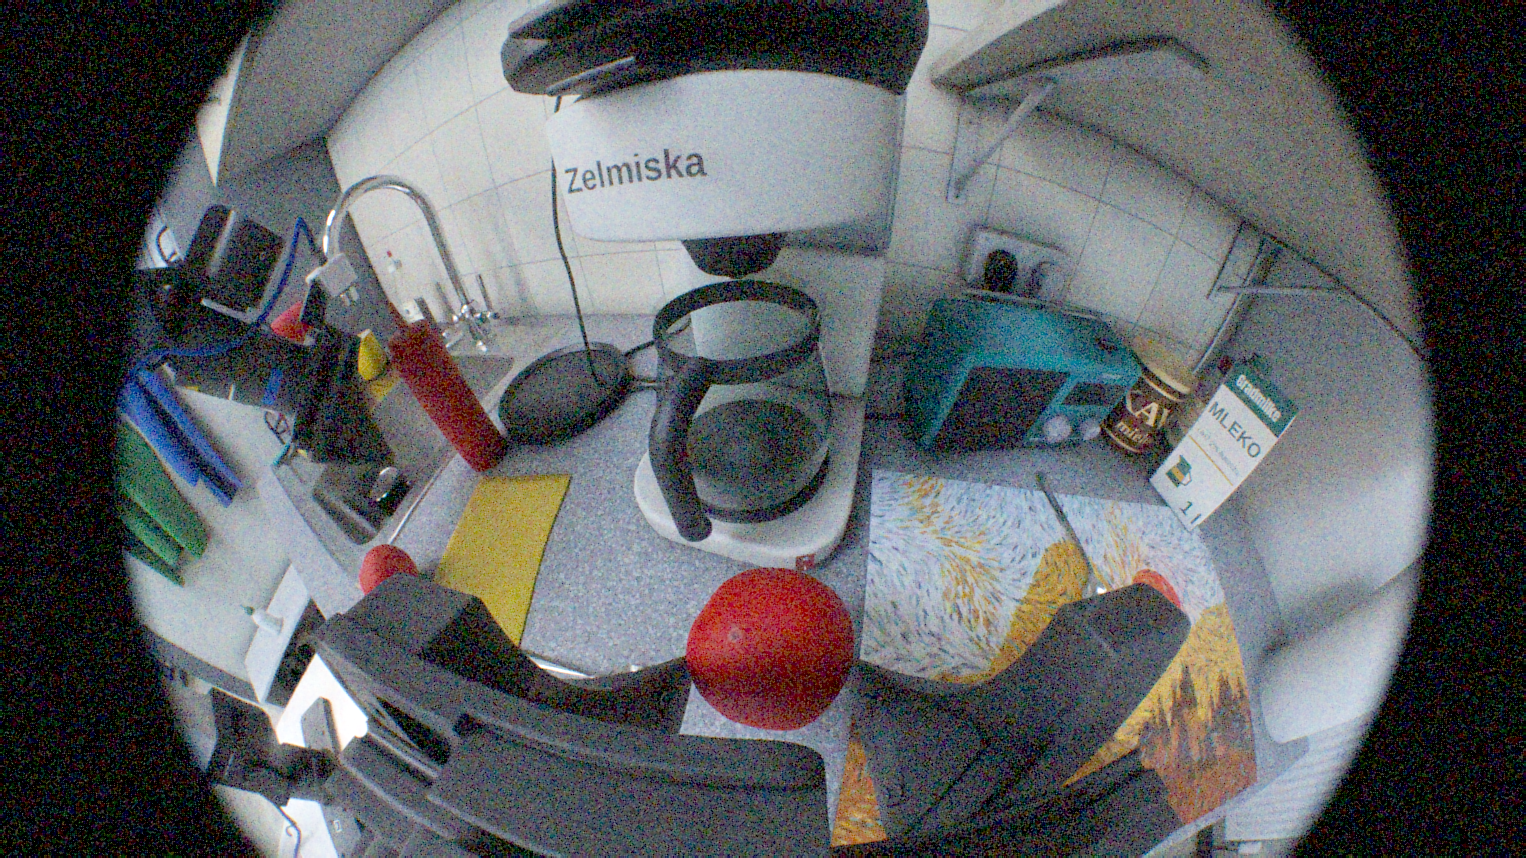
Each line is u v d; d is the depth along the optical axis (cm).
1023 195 31.3
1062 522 27.0
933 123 28.7
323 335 12.8
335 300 46.3
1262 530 22.1
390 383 48.7
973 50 13.2
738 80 6.8
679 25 6.0
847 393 33.4
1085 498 29.4
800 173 9.3
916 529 28.5
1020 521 28.3
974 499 30.3
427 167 36.5
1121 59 5.6
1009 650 20.8
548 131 8.8
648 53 8.2
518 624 22.4
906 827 5.4
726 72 6.6
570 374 42.2
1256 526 23.4
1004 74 15.7
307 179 26.4
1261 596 16.5
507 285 55.2
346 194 20.1
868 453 34.7
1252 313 24.5
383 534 26.1
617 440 36.3
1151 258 29.3
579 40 5.6
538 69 6.7
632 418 38.5
